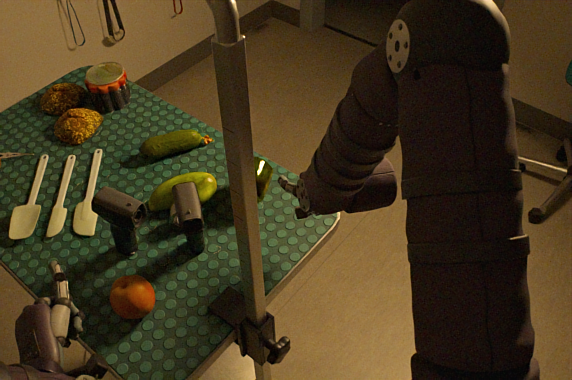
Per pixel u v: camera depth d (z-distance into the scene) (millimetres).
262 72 2804
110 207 911
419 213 403
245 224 695
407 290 1911
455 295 382
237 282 993
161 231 1074
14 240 1056
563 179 2173
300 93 2683
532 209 2094
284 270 1012
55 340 658
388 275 1954
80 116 1258
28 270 1007
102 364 592
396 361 1728
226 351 1725
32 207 1094
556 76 2287
